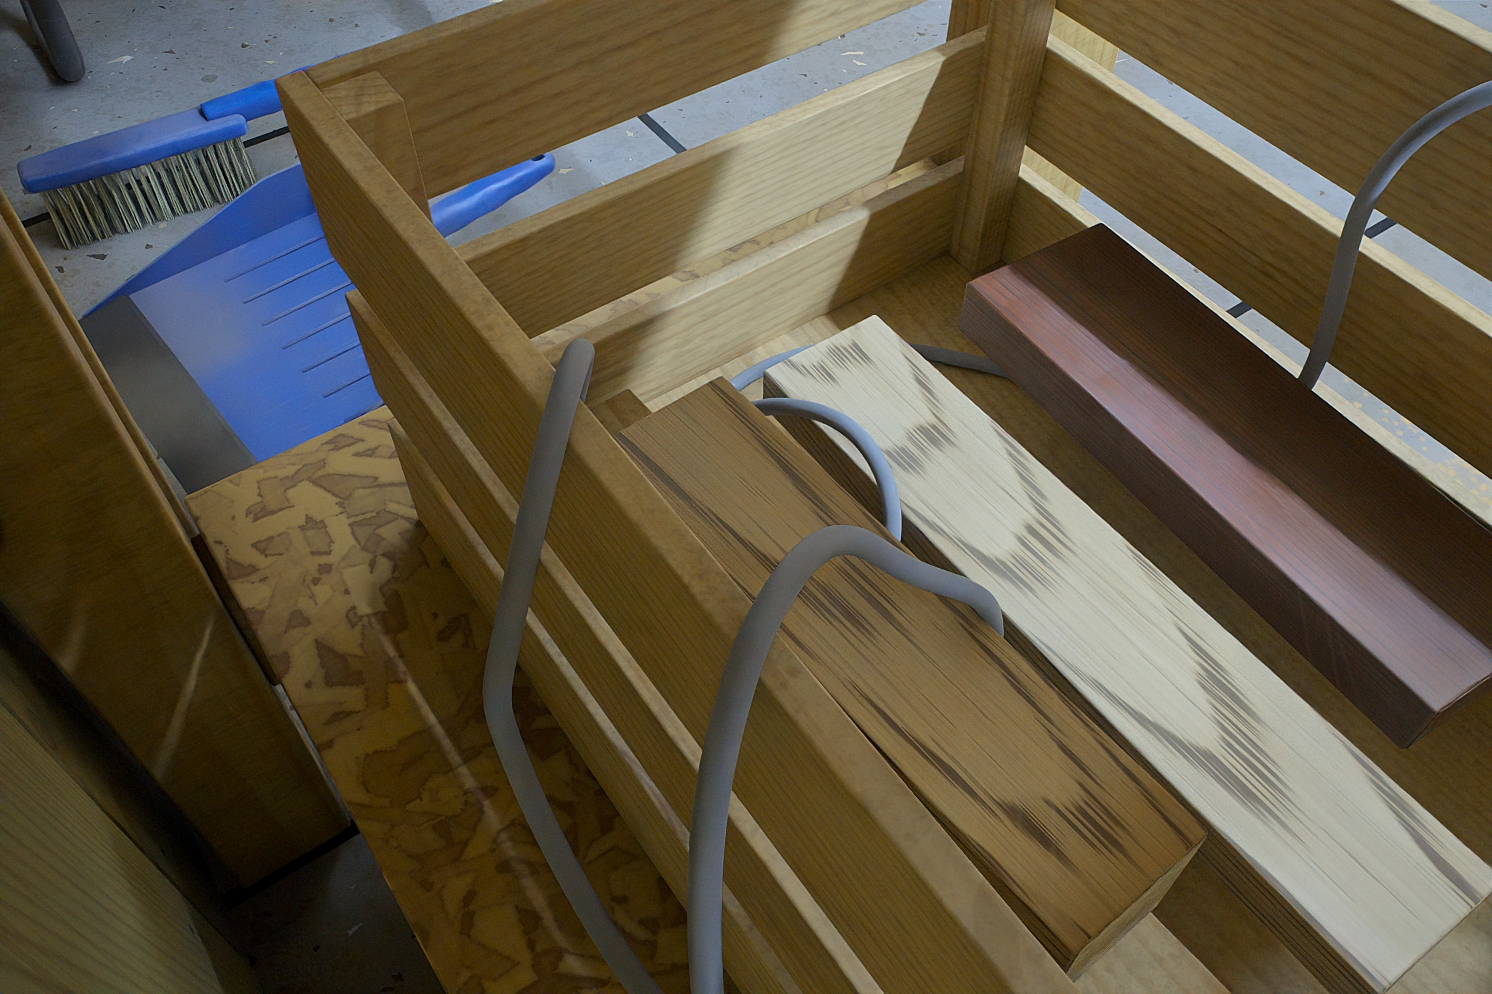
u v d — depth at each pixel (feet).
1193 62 1.447
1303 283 1.460
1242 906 1.285
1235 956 1.253
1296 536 1.317
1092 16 1.542
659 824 1.211
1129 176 1.613
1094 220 1.733
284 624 1.537
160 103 3.445
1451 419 1.377
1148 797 1.026
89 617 1.467
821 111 1.544
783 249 1.693
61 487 1.325
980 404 1.725
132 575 1.464
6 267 1.134
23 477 1.289
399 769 1.415
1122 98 1.563
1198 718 1.237
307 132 1.106
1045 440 1.684
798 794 0.780
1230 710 1.243
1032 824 1.011
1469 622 1.250
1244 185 1.466
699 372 1.748
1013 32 1.585
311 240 3.061
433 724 1.451
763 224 1.620
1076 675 1.268
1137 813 1.018
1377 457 1.386
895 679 1.096
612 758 1.260
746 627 0.737
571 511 0.934
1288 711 1.242
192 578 1.523
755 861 0.954
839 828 0.741
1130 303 1.543
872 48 3.621
